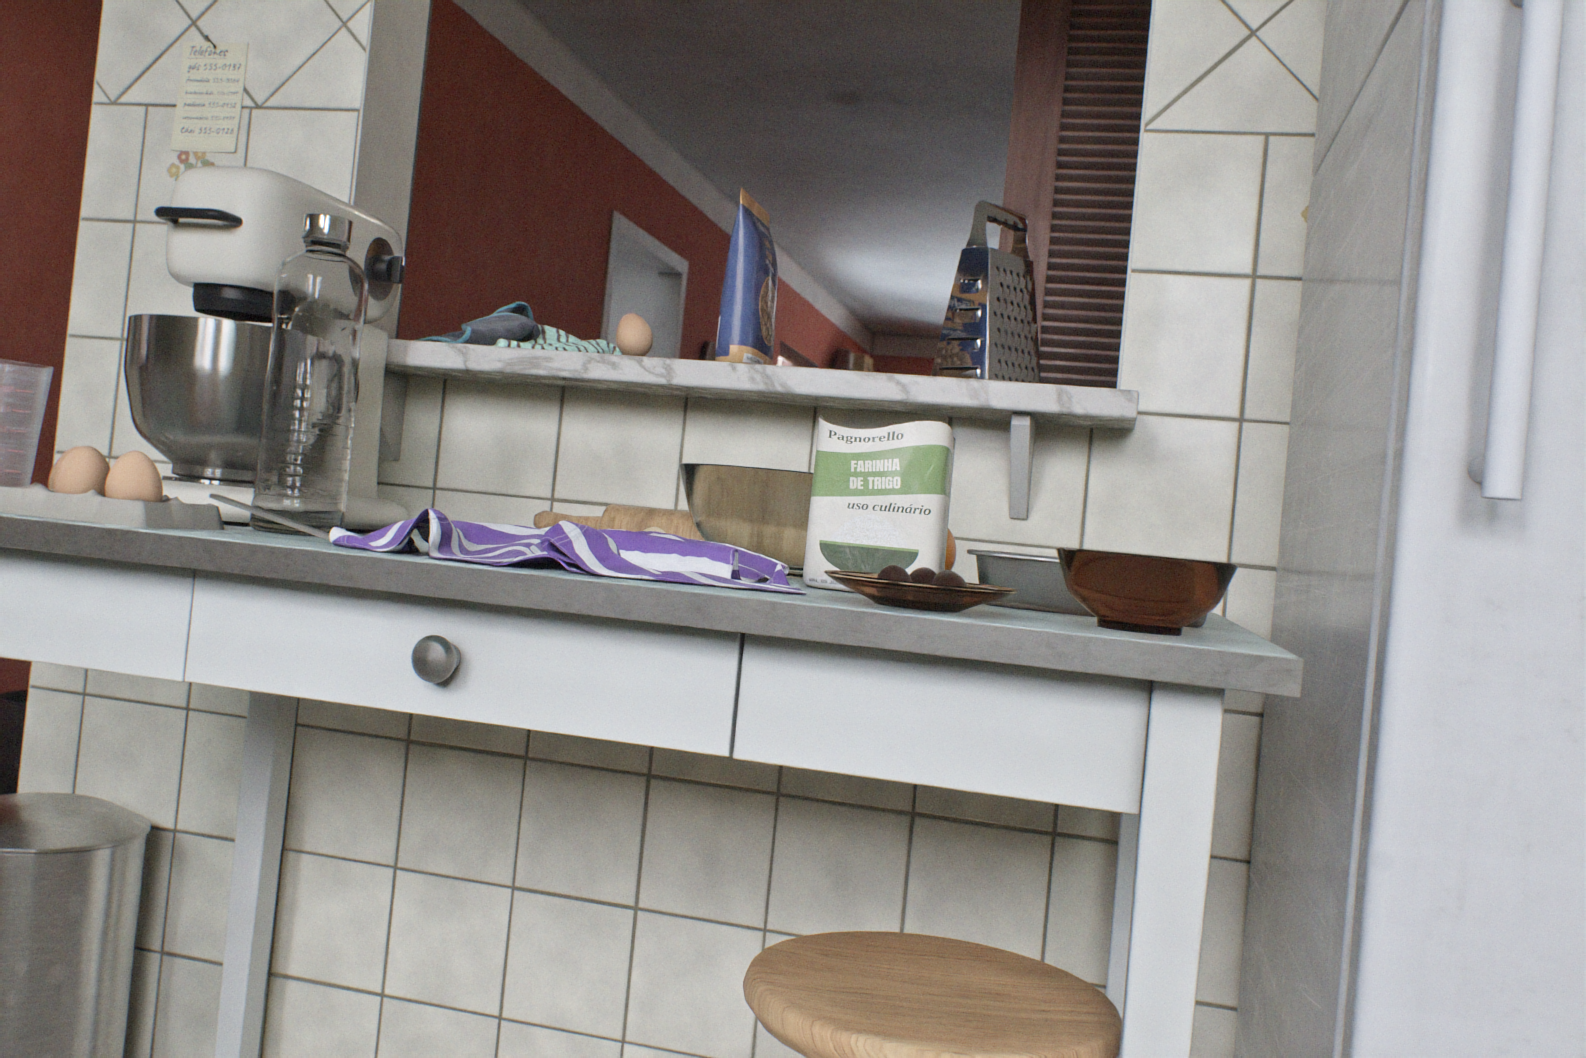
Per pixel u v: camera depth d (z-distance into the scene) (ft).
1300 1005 3.619
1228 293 5.220
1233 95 5.247
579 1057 5.683
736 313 5.376
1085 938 5.240
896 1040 3.241
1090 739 3.074
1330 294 4.268
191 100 6.305
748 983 3.599
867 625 3.029
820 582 3.831
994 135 21.999
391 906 5.912
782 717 3.238
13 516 3.564
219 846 6.112
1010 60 18.541
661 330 25.457
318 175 6.143
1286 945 3.953
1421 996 2.875
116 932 5.614
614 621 3.338
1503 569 2.874
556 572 3.367
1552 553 2.854
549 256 19.663
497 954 5.786
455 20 16.436
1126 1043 2.992
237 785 6.103
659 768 5.657
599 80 20.851
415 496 5.964
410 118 6.513
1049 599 3.787
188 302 6.269
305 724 6.044
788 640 3.243
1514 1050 2.830
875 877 5.433
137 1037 6.166
